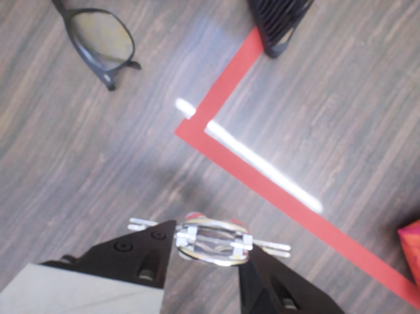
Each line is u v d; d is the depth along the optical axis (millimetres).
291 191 219
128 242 93
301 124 213
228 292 226
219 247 133
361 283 229
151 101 207
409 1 206
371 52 209
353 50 209
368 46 209
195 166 213
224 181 216
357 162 218
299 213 221
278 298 87
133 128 209
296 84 210
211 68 206
